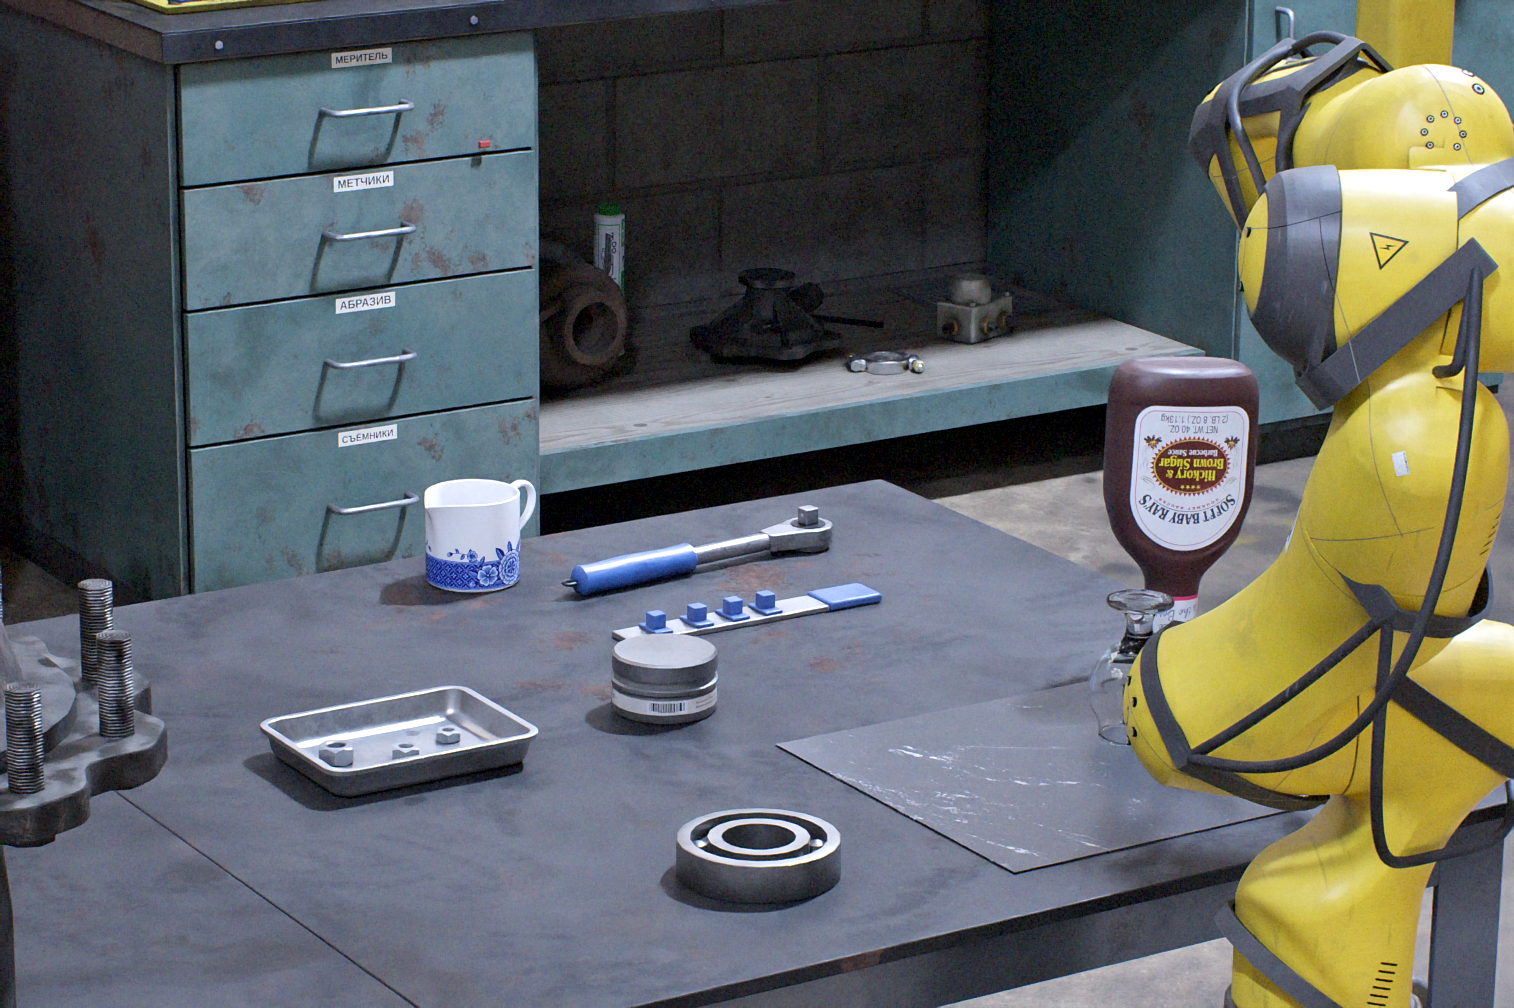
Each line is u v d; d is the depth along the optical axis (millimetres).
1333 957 2633
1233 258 6810
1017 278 7315
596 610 3458
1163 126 6912
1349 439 2412
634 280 7045
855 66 7170
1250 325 6836
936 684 3292
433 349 6057
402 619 3431
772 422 6493
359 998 2704
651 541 3638
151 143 5823
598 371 6639
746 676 3305
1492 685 2604
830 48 7139
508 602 3475
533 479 6199
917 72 7239
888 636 3402
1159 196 6948
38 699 2493
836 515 3716
